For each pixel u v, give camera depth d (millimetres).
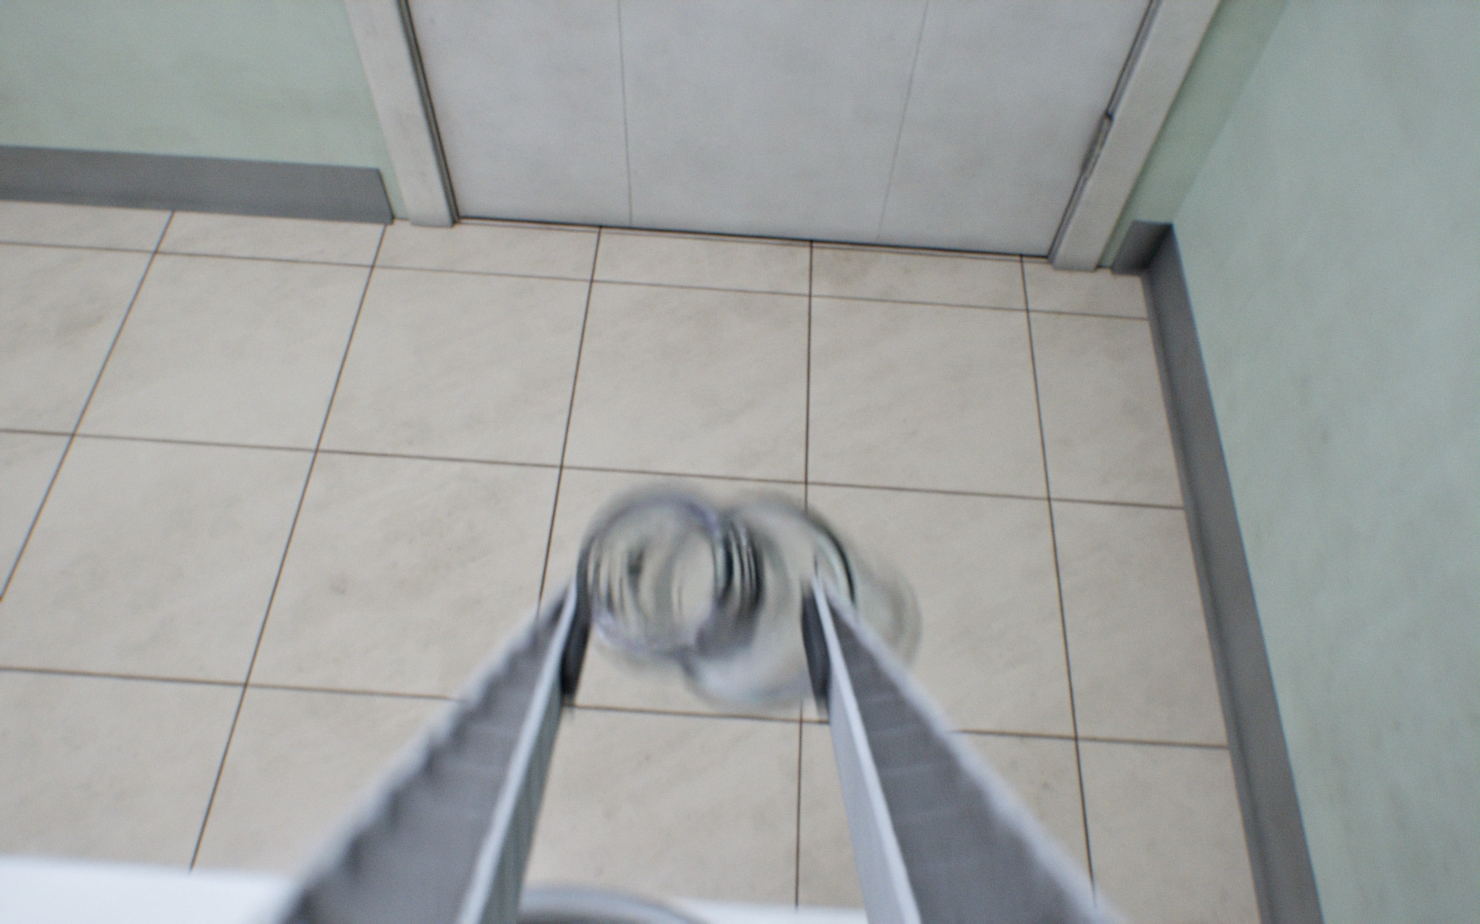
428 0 1353
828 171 1560
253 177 1617
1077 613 1378
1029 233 1644
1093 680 1331
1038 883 115
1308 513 1179
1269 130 1322
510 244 1663
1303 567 1182
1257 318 1324
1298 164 1247
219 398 1492
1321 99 1204
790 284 1646
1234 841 1236
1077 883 115
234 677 1286
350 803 1215
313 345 1547
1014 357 1591
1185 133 1466
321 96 1487
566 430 1491
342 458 1451
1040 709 1309
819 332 1599
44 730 1242
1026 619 1371
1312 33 1232
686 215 1649
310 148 1568
